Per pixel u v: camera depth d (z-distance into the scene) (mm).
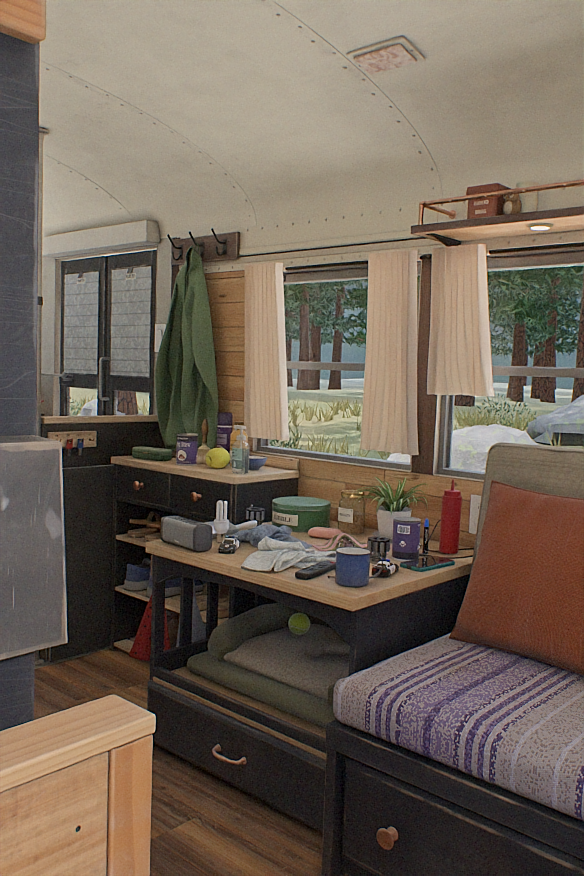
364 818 1658
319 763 1850
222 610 2680
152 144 2701
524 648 1787
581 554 1741
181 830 1882
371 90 2104
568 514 1810
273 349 2778
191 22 1910
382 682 1662
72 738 436
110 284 3522
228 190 2851
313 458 2754
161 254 3245
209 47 2025
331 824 1696
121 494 2977
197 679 2279
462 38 1818
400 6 1737
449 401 2439
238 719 2055
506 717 1498
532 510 1883
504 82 1943
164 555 2196
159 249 3252
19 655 570
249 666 2206
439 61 1921
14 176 536
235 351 2981
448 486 2387
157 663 2296
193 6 1835
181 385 2983
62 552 536
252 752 1996
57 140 2816
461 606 1935
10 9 507
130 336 3431
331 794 1693
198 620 2496
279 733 1957
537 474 1984
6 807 405
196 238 3068
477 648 1881
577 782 1329
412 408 2418
